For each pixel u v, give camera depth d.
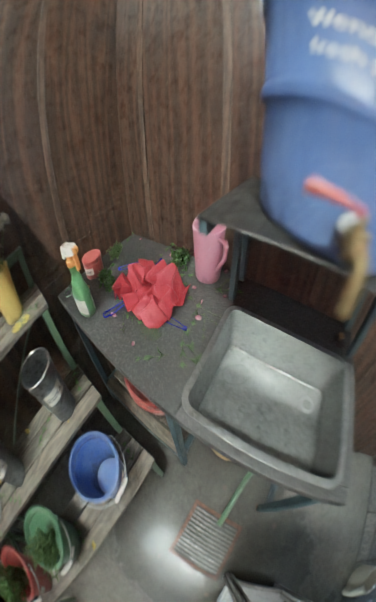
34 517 0.289
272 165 0.258
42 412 0.501
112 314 0.605
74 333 0.826
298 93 0.158
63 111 0.463
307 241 0.239
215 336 0.554
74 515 0.450
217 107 0.498
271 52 0.177
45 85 0.341
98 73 0.511
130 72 0.555
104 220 0.843
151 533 0.639
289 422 0.500
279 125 0.216
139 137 0.705
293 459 0.422
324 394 0.525
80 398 0.575
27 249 0.514
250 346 0.658
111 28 0.429
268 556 0.523
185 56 0.443
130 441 0.731
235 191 0.422
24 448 0.385
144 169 0.768
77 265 0.497
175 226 0.834
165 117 0.603
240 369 0.640
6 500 0.214
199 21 0.349
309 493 0.260
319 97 0.137
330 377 0.505
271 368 0.635
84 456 0.553
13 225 0.433
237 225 0.289
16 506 0.226
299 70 0.145
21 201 0.439
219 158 0.585
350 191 0.162
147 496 0.777
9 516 0.180
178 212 0.789
